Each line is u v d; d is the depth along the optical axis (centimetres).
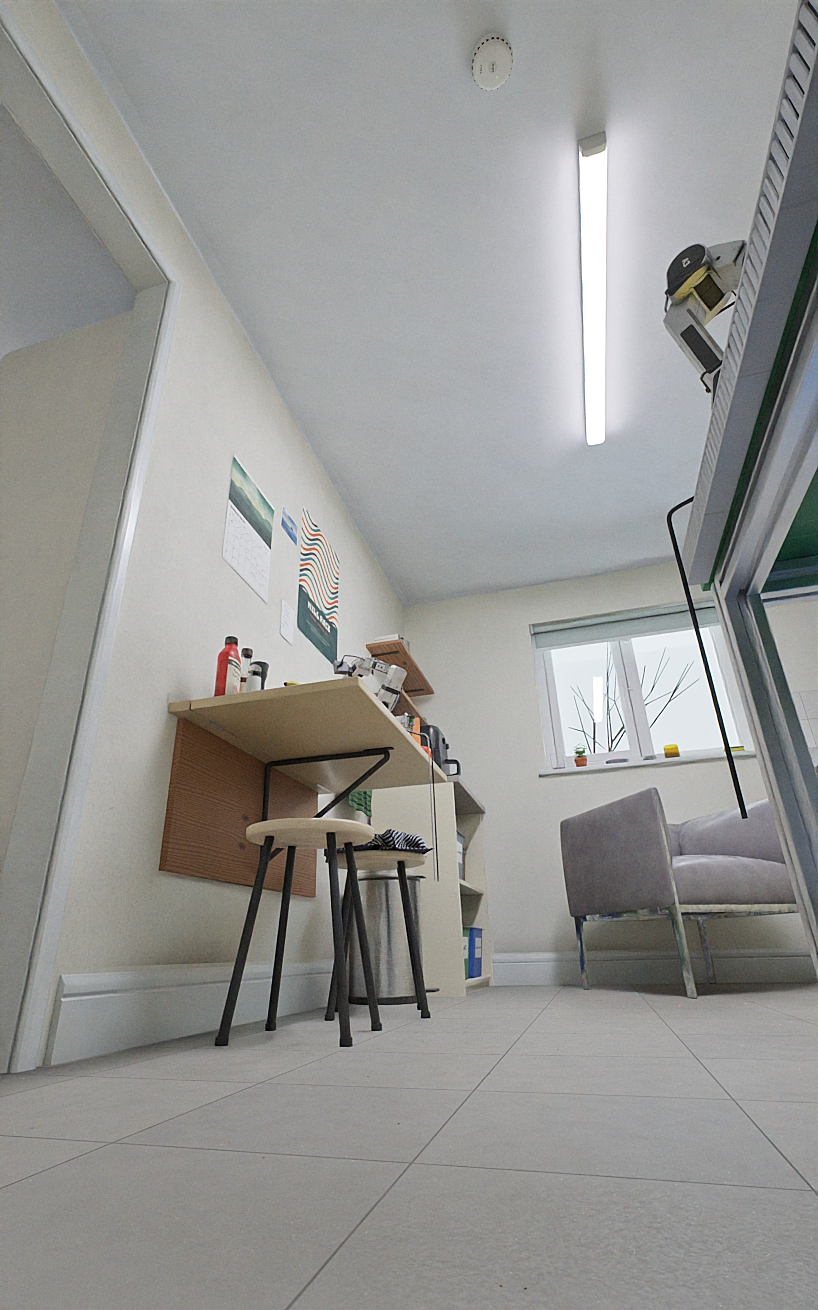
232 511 200.6
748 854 254.2
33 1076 95.9
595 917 260.0
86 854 121.5
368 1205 44.2
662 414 269.9
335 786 224.0
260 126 172.5
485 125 173.4
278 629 222.4
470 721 371.4
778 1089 76.1
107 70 161.0
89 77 158.4
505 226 197.9
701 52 160.1
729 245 89.9
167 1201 45.8
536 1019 157.6
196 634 170.6
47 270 207.5
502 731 363.2
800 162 42.0
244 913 173.9
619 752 351.2
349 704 150.9
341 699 147.8
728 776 318.2
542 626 383.4
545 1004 199.2
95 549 142.9
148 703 146.6
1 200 188.1
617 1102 71.6
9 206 189.6
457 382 252.8
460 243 202.5
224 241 200.3
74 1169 53.2
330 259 206.3
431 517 332.0
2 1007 103.7
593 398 253.5
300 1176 50.2
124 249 172.7
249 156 179.0
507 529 342.7
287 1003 187.0
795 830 74.7
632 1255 36.2
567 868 280.2
